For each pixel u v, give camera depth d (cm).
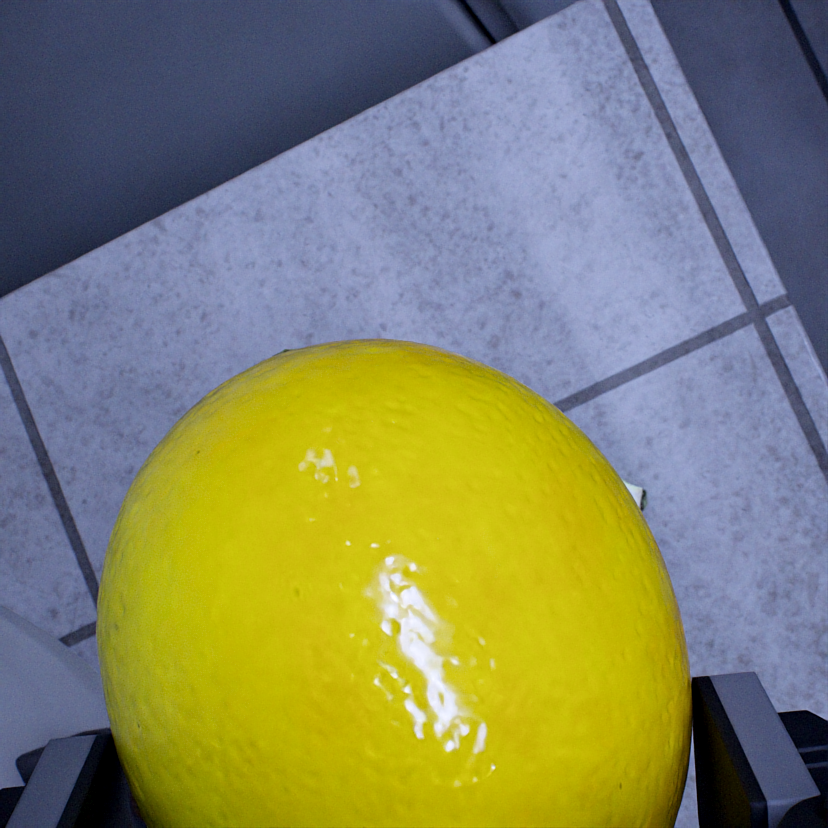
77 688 46.5
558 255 50.4
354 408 18.2
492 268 50.8
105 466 52.7
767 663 48.4
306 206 52.1
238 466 18.1
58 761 19.1
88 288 53.2
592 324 50.1
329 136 52.1
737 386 49.1
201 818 17.9
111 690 18.8
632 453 49.6
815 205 129.3
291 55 66.6
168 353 52.6
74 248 75.5
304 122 73.0
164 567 18.0
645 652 18.4
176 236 52.8
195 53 63.2
